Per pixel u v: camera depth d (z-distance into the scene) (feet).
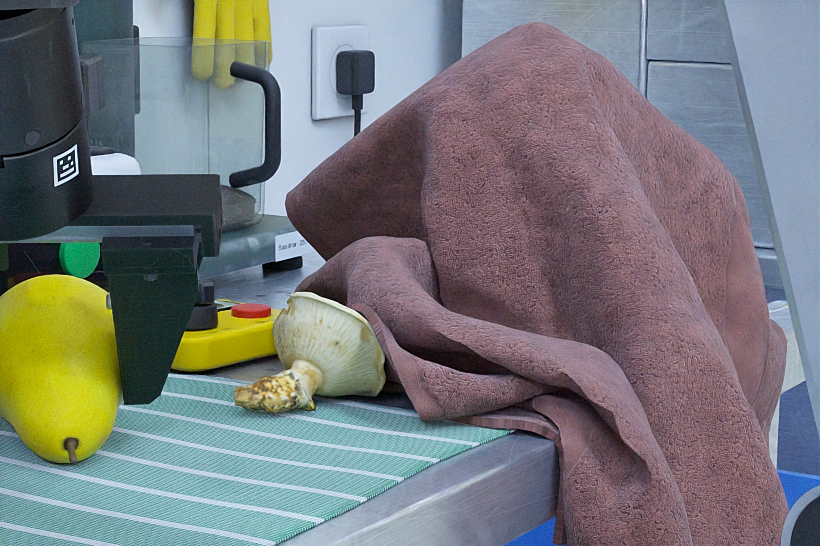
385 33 5.750
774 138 1.244
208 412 2.615
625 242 2.685
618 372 2.555
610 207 2.705
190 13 4.923
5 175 2.103
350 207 3.070
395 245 2.777
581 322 2.744
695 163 2.972
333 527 2.110
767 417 3.165
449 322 2.572
